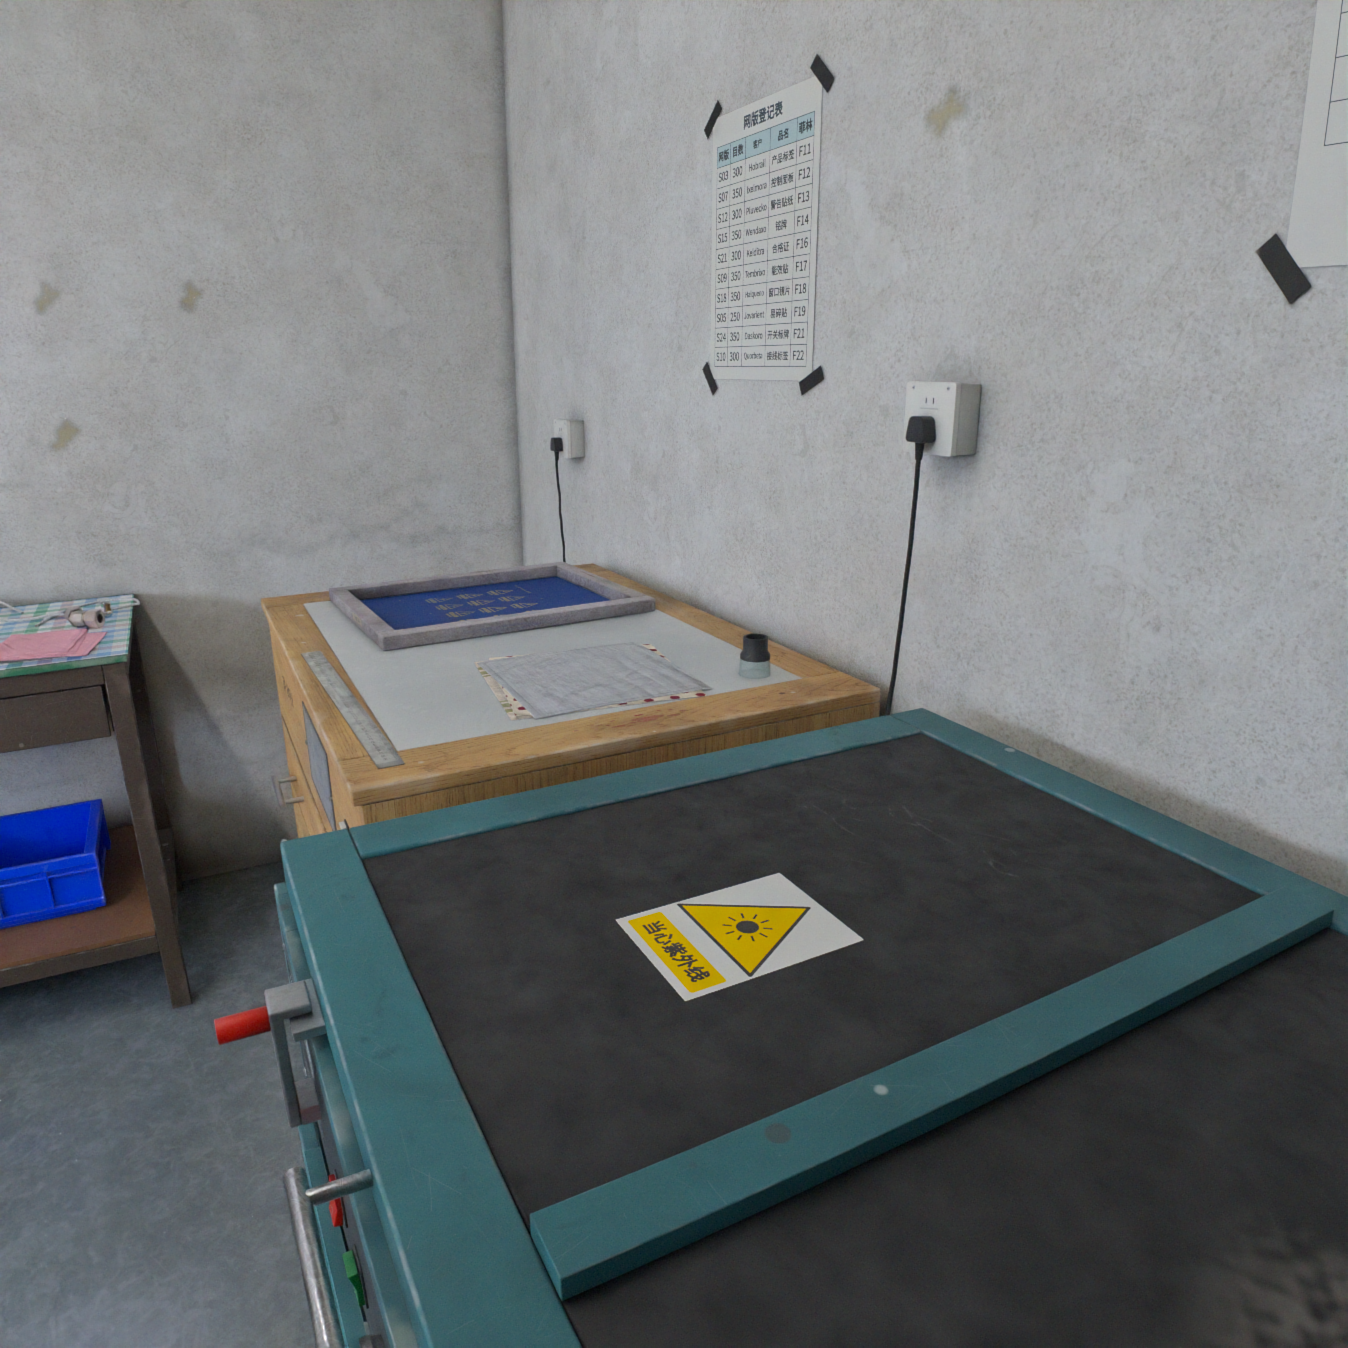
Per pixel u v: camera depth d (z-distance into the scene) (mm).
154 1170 1560
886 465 1282
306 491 2367
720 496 1682
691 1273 425
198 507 2259
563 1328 396
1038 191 995
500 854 807
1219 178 820
